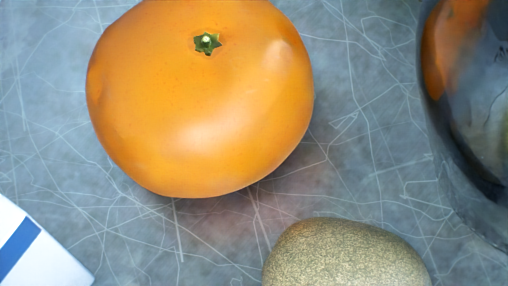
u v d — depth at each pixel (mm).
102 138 450
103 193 480
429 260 453
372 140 470
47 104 495
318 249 411
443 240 454
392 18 483
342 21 486
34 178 487
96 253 474
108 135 445
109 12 503
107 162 484
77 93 494
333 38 484
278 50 441
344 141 471
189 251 468
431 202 459
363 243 411
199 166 437
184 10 448
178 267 467
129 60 440
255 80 435
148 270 468
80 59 499
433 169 463
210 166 437
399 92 473
